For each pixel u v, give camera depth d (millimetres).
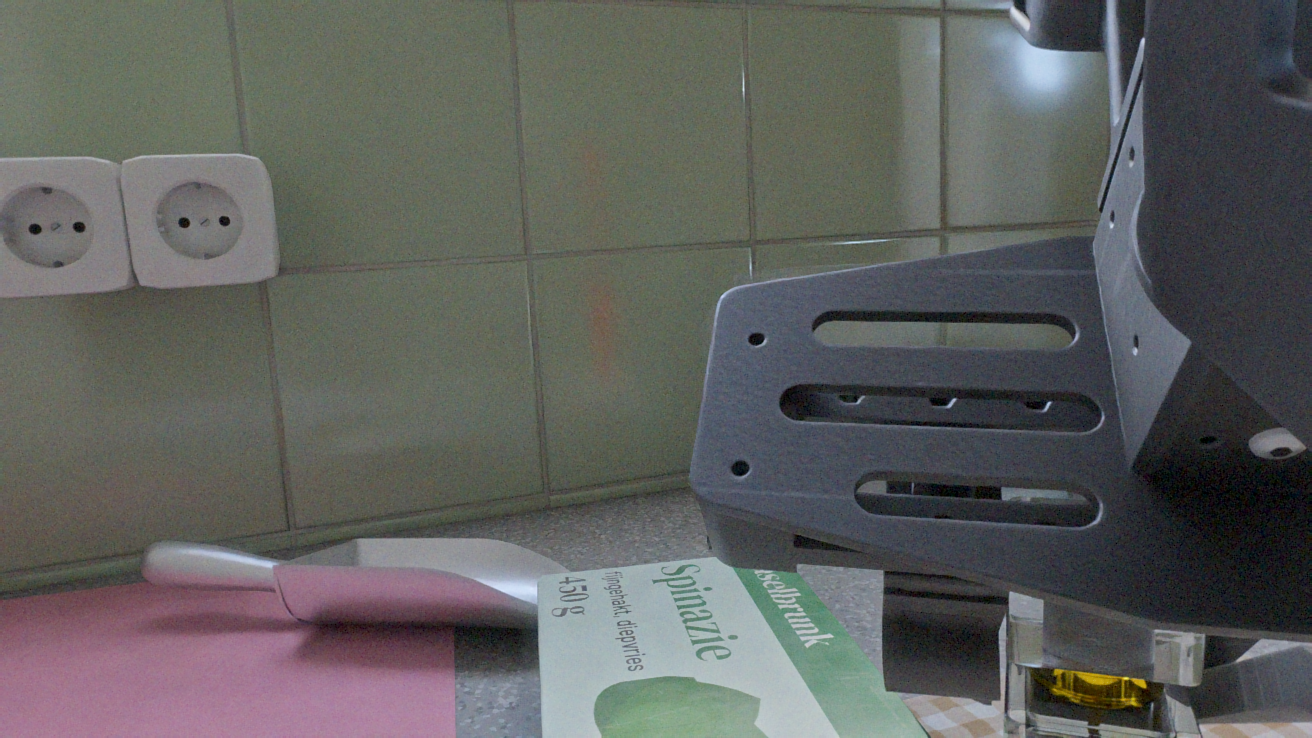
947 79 631
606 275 566
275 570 377
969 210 651
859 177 617
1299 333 70
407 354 532
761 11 578
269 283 501
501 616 367
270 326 506
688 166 575
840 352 141
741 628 290
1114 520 117
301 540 525
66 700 353
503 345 550
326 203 506
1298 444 105
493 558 435
